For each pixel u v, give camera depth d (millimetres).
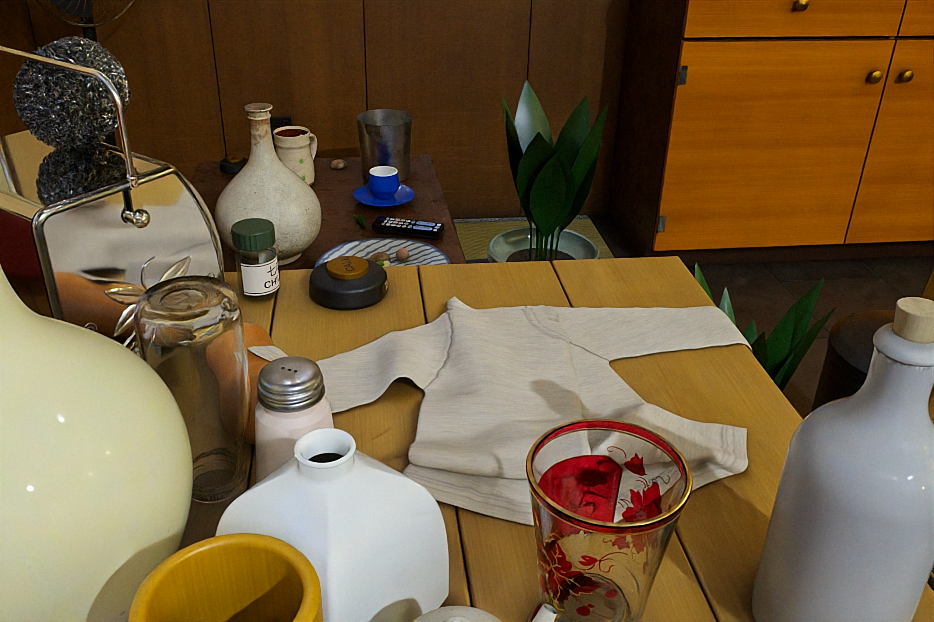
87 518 393
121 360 446
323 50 2436
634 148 2490
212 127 2503
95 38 2151
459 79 2525
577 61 2543
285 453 518
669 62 2188
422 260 1700
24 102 635
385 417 663
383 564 437
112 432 409
